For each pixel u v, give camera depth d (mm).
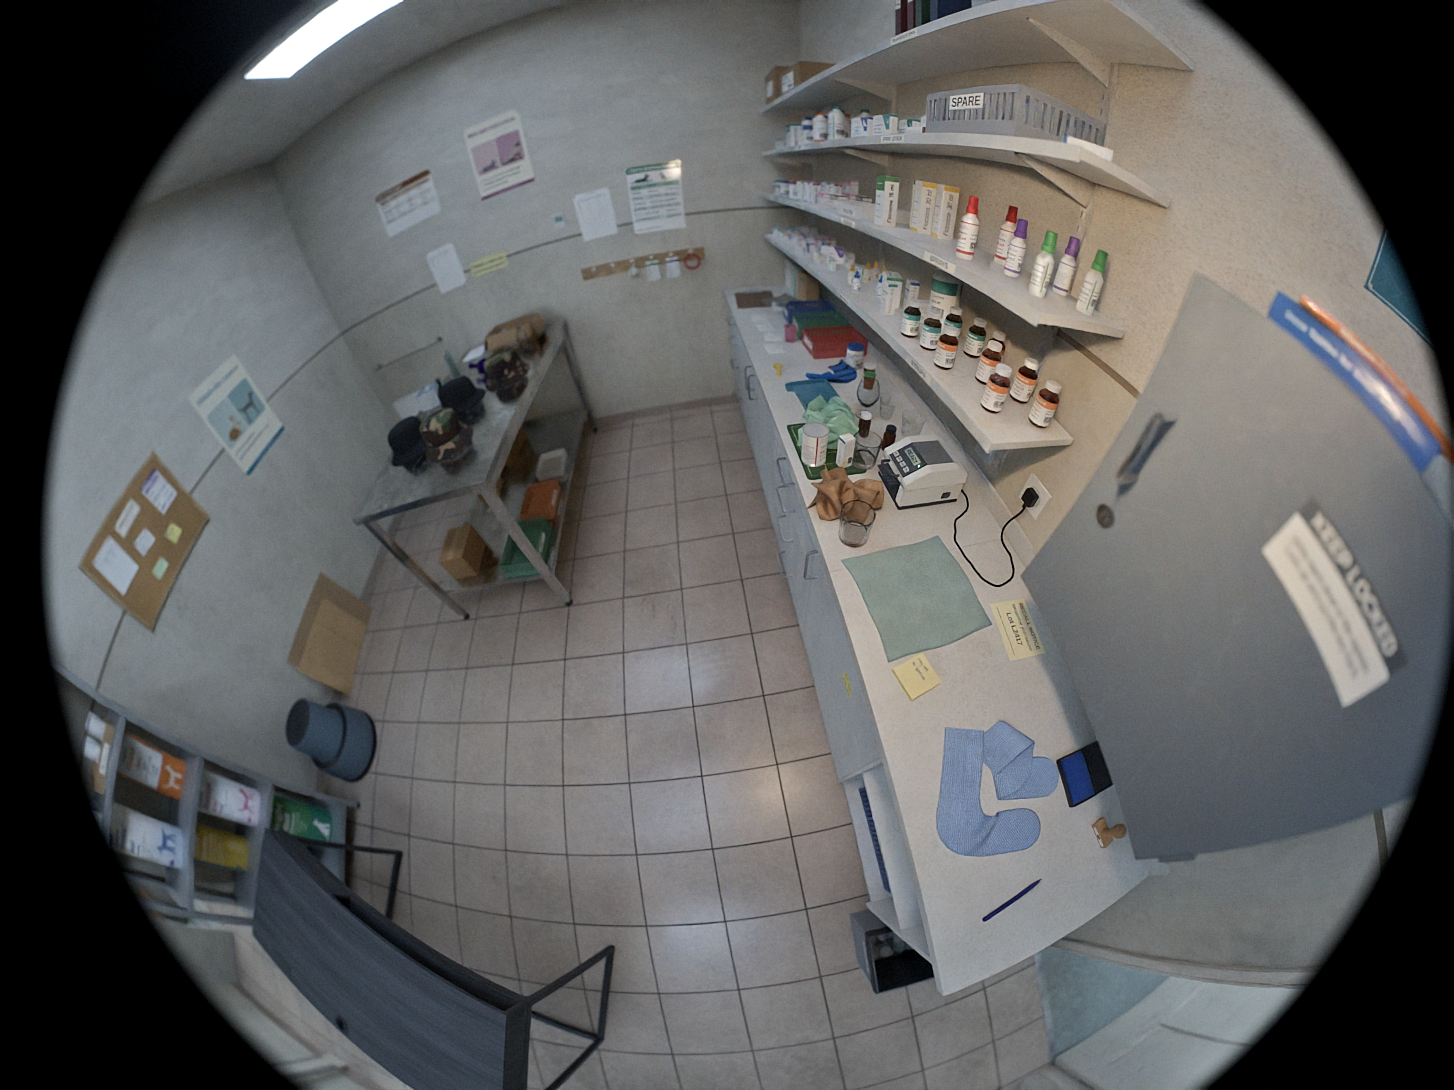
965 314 912
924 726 687
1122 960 348
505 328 2002
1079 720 642
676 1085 576
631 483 2459
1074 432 659
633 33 873
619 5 709
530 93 1016
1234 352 164
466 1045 288
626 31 855
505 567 1700
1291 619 141
